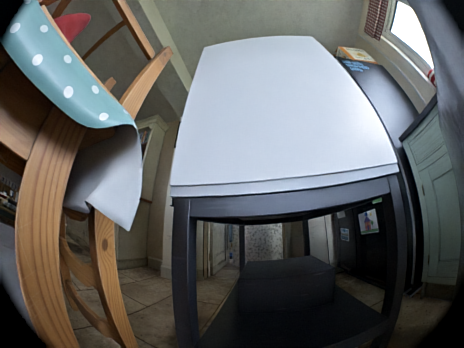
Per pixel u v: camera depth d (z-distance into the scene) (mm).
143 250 1463
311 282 393
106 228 199
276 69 507
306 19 978
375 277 437
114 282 168
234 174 357
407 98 570
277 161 349
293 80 463
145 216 1657
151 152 1922
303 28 1084
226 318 348
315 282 389
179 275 285
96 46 260
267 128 394
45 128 80
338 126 353
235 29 1180
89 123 118
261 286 430
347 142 328
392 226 226
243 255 1204
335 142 336
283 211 312
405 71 518
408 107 542
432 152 236
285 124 389
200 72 598
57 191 97
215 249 1653
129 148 187
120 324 119
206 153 398
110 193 145
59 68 62
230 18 1063
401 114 543
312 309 327
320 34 1099
